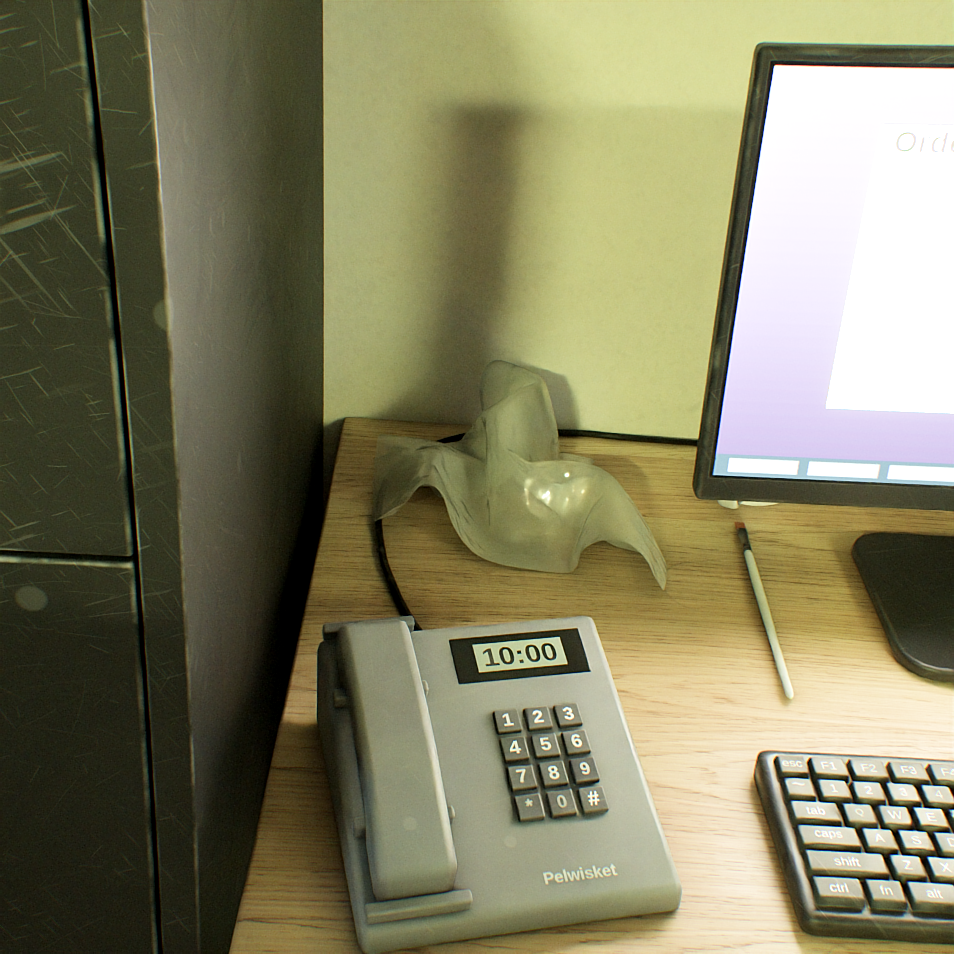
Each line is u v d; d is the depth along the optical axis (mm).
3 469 619
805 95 859
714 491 986
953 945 787
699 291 1231
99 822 729
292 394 1034
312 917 770
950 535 1175
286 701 928
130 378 594
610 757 835
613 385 1280
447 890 752
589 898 770
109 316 580
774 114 864
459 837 784
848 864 805
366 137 1163
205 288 656
